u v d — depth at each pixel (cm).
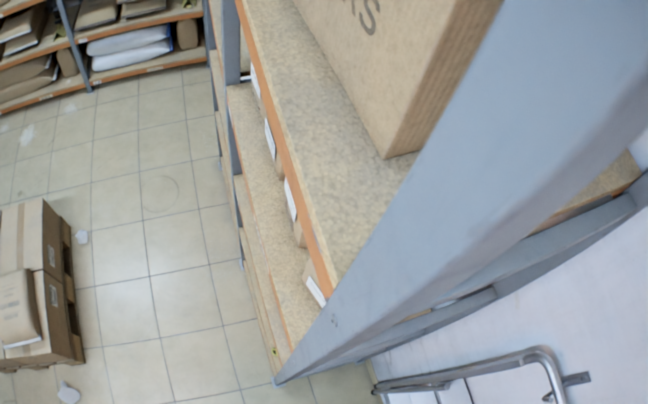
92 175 203.3
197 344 168.4
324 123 31.2
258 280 100.7
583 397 50.0
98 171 205.2
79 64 209.1
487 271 28.5
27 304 119.9
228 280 187.0
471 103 8.8
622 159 36.8
